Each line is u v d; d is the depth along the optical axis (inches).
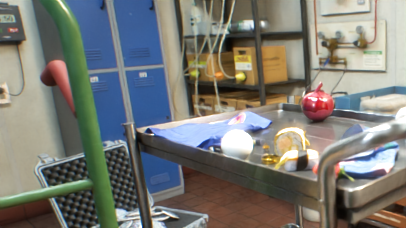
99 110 105.09
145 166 115.78
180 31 132.46
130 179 97.24
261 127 36.05
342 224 101.61
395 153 26.64
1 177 106.12
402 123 16.88
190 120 38.16
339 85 118.52
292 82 131.11
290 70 130.47
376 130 16.79
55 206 81.83
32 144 109.83
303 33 120.32
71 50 22.26
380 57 106.10
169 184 121.73
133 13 107.40
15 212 109.36
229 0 142.60
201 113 133.94
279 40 130.69
